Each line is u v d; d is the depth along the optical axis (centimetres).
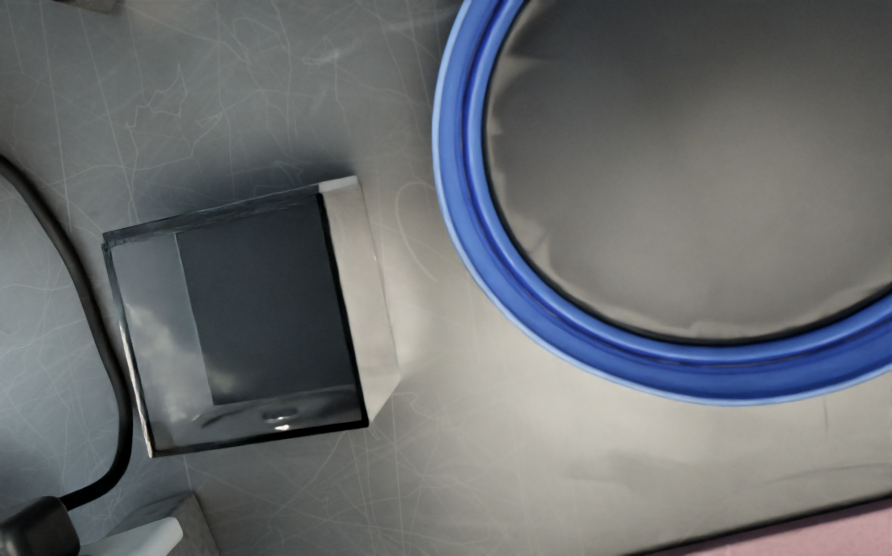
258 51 43.6
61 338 49.0
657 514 41.7
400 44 41.7
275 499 46.9
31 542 35.0
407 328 43.6
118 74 45.8
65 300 48.6
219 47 44.1
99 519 50.1
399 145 42.4
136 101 45.8
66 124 47.0
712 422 40.4
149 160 46.1
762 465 40.1
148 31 45.0
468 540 44.4
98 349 47.9
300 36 43.0
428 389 43.8
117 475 45.1
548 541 43.3
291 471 46.4
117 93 46.0
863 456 38.9
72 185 47.5
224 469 47.5
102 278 47.8
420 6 41.2
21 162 48.1
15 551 34.5
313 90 43.2
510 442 43.1
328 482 46.0
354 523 45.9
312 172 43.8
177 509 46.0
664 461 41.2
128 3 45.1
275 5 43.1
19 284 49.3
